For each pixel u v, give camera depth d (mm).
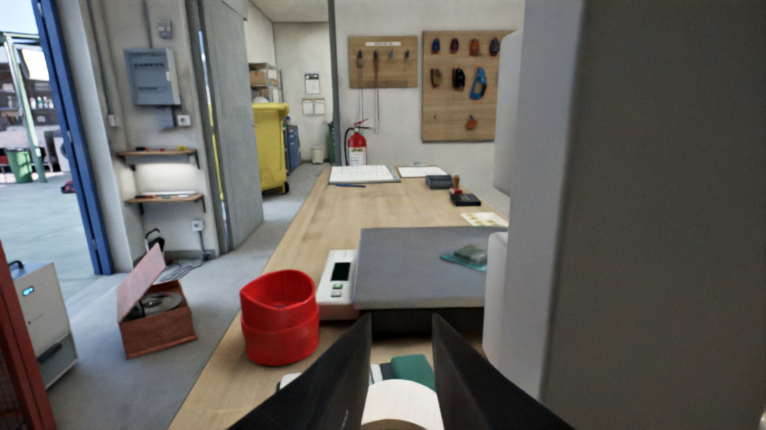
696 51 112
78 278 2988
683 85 115
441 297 511
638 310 135
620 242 127
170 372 1892
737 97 117
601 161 120
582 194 122
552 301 133
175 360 1982
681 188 124
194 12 2923
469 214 1149
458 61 2991
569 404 144
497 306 207
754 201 126
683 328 138
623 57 112
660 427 149
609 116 116
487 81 3042
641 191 123
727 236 129
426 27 2951
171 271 3088
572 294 132
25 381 1433
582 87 114
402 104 3094
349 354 96
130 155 2973
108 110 2840
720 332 139
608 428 148
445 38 2942
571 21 114
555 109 125
